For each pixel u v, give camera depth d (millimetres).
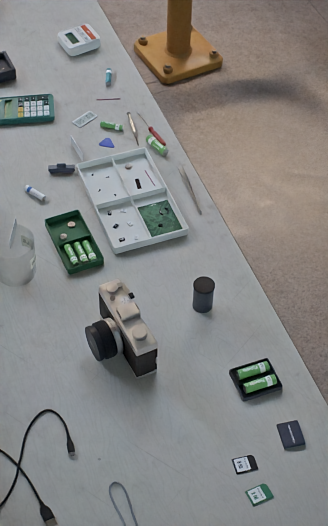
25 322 1435
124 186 1614
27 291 1473
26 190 1606
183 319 1445
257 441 1309
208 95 2953
